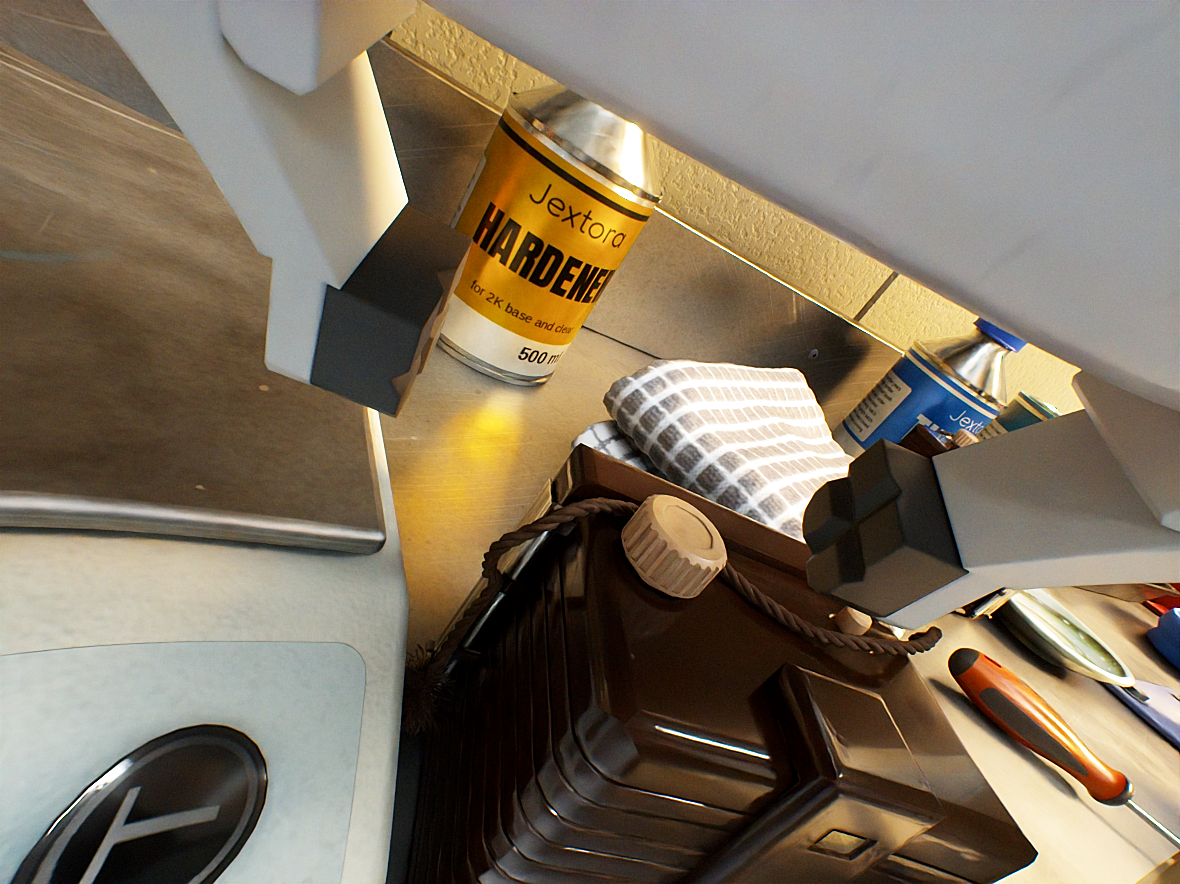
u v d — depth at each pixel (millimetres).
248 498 117
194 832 98
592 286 331
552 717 113
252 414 134
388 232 70
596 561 124
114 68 321
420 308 65
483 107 370
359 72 63
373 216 67
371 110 65
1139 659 601
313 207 57
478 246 313
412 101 358
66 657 98
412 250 70
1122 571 73
